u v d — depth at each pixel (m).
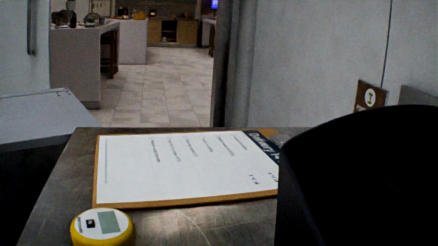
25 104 0.841
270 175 0.451
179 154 0.497
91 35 3.430
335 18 1.019
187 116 3.682
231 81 1.852
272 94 1.598
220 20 1.798
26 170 0.626
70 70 3.495
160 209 0.361
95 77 3.582
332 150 0.225
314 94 1.182
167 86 5.014
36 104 0.848
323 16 1.095
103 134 0.560
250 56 1.901
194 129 0.618
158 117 3.578
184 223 0.340
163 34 10.560
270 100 1.625
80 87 3.578
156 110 3.815
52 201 0.347
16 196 0.623
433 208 0.220
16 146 0.601
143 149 0.503
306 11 1.222
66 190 0.374
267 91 1.666
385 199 0.153
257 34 1.810
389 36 0.761
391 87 0.765
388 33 0.769
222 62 1.874
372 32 0.831
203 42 10.397
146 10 10.210
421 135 0.237
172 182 0.414
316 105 1.167
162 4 10.254
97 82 3.604
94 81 3.593
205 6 10.531
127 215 0.311
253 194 0.401
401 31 0.714
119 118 3.454
